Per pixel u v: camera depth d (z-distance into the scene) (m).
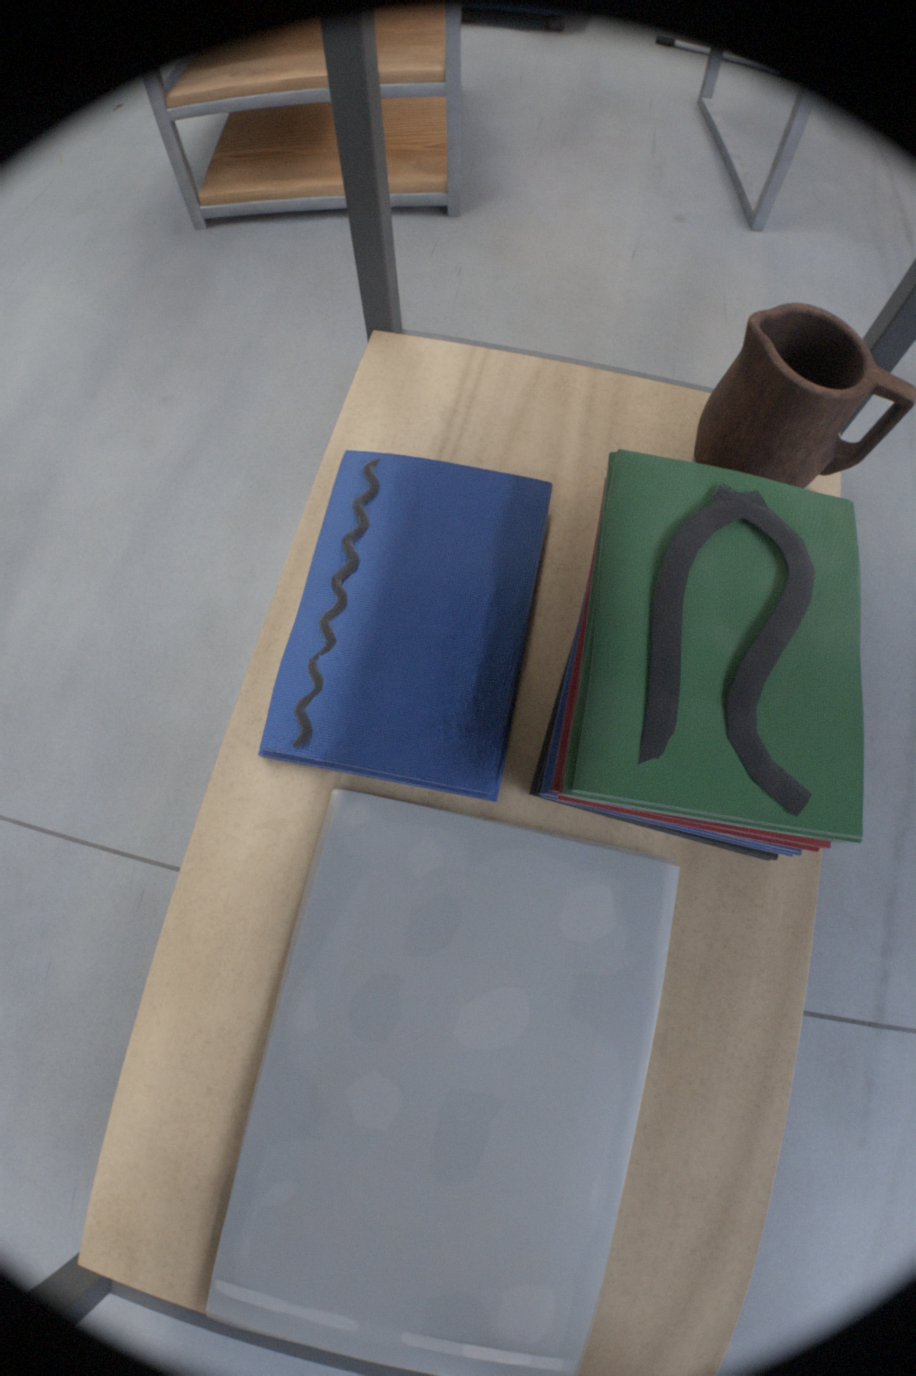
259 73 0.784
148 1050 0.493
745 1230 0.455
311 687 0.540
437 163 0.975
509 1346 0.421
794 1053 0.495
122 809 0.737
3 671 0.785
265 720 0.572
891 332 0.542
